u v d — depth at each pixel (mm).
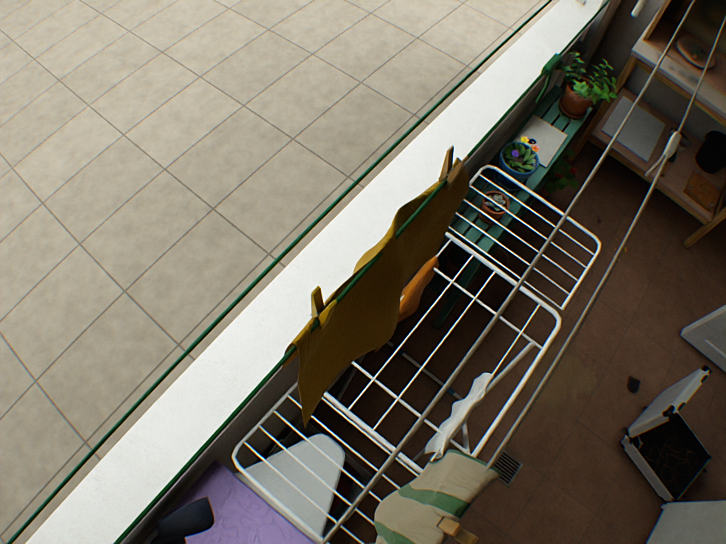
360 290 522
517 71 1496
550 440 1983
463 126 1372
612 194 2575
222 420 988
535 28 1611
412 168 1295
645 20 2209
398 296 551
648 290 2324
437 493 416
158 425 974
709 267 2409
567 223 2469
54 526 860
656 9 2120
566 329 2210
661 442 1934
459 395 2054
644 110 2494
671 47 1922
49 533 852
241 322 1085
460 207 1517
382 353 2119
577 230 2454
